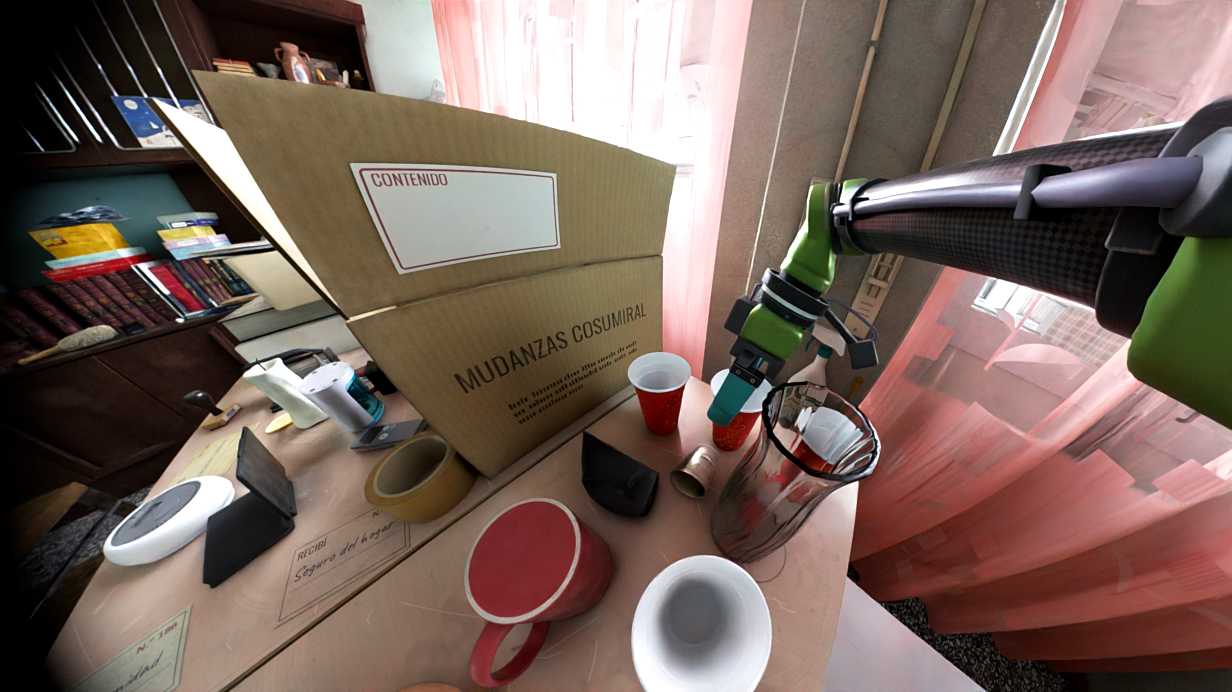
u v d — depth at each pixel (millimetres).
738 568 115
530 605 83
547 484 216
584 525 141
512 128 102
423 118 63
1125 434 220
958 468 273
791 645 136
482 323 154
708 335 713
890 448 406
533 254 169
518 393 207
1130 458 227
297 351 148
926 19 162
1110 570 185
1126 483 140
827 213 139
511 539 106
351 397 159
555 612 93
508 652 95
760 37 273
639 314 336
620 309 298
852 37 219
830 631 145
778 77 303
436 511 145
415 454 166
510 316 174
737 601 123
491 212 122
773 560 198
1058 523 209
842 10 201
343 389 150
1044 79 90
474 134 87
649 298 341
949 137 234
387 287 87
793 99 315
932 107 225
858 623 225
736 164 431
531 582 92
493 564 92
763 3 235
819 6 209
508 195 126
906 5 162
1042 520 233
